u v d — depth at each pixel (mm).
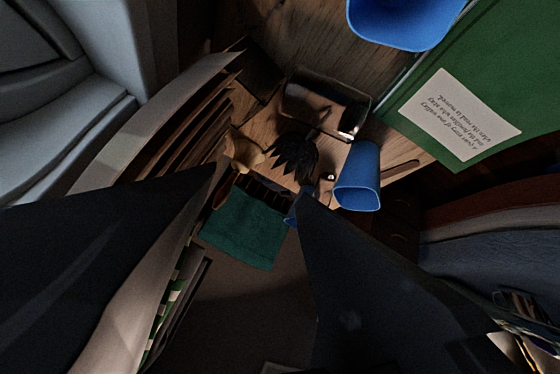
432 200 1311
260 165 486
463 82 141
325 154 361
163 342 575
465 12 108
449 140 195
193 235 1038
